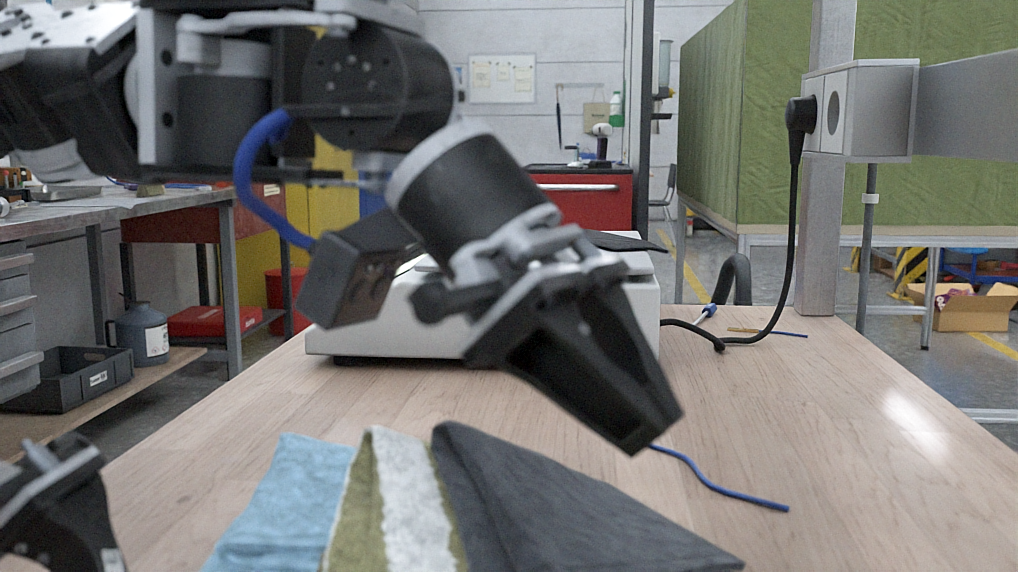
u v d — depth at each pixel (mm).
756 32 2525
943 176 2552
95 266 3577
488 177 344
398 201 358
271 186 4168
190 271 4637
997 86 555
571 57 10286
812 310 1015
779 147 2579
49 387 2726
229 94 389
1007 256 5570
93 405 2832
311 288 386
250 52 398
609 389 318
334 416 664
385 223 376
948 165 2544
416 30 393
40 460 349
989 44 2469
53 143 459
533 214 342
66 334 3548
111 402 2875
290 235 419
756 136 2579
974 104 588
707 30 3285
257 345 4425
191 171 402
